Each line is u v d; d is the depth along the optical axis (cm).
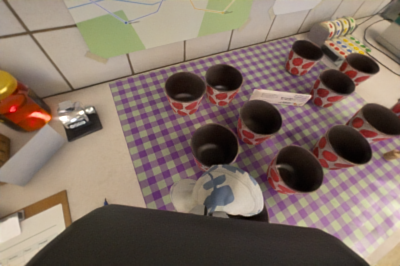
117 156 37.1
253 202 13.7
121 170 35.8
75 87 44.1
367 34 71.4
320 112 48.1
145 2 35.9
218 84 47.8
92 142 38.2
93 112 37.9
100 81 45.9
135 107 43.5
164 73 50.1
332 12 65.6
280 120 37.0
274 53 59.3
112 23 36.3
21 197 31.8
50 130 32.7
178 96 45.2
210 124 34.8
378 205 36.7
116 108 42.9
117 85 46.5
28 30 31.4
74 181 33.9
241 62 55.4
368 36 70.7
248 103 38.8
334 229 33.7
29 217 30.1
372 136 39.2
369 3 71.5
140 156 37.5
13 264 26.8
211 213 11.3
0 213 30.3
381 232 34.1
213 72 44.4
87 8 32.5
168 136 40.4
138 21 38.2
